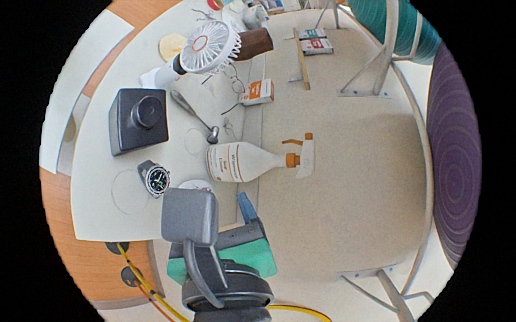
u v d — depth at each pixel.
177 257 0.079
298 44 0.529
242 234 0.097
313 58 0.537
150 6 0.370
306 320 0.314
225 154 0.349
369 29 0.244
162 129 0.172
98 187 0.119
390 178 0.344
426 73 0.244
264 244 0.085
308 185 0.457
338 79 0.474
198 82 0.338
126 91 0.106
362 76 0.431
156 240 0.739
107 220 0.125
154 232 0.217
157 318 0.336
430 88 0.112
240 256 0.078
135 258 0.622
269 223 0.482
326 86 0.491
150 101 0.129
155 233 0.218
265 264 0.080
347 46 0.474
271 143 0.537
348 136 0.431
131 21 0.321
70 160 0.247
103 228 0.112
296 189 0.470
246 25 0.572
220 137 0.444
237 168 0.342
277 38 0.661
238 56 0.430
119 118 0.106
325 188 0.434
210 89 0.388
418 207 0.265
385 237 0.308
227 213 0.463
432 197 0.136
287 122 0.528
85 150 0.094
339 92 0.461
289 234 0.447
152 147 0.233
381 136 0.378
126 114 0.114
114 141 0.122
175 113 0.282
